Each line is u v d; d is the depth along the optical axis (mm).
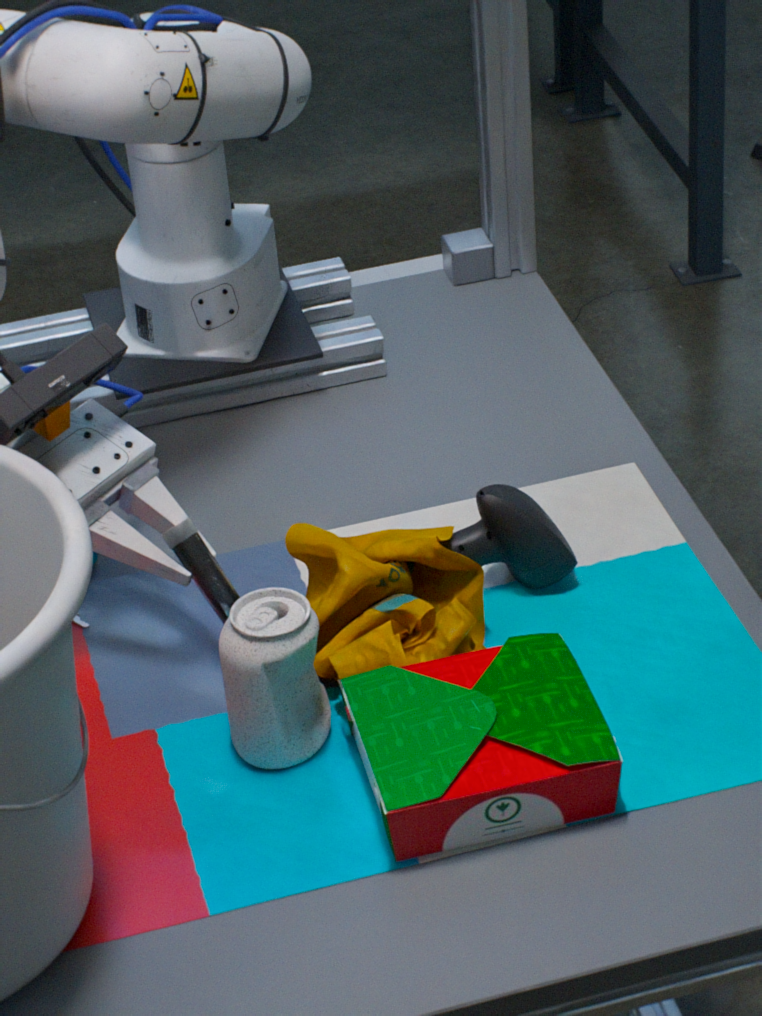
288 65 1710
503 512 1632
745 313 3503
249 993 1371
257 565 1724
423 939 1397
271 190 3954
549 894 1420
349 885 1440
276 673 1483
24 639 1221
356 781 1518
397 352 1963
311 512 1777
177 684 1615
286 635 1474
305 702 1531
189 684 1614
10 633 1442
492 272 2050
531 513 1639
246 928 1415
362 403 1900
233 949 1401
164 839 1485
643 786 1493
